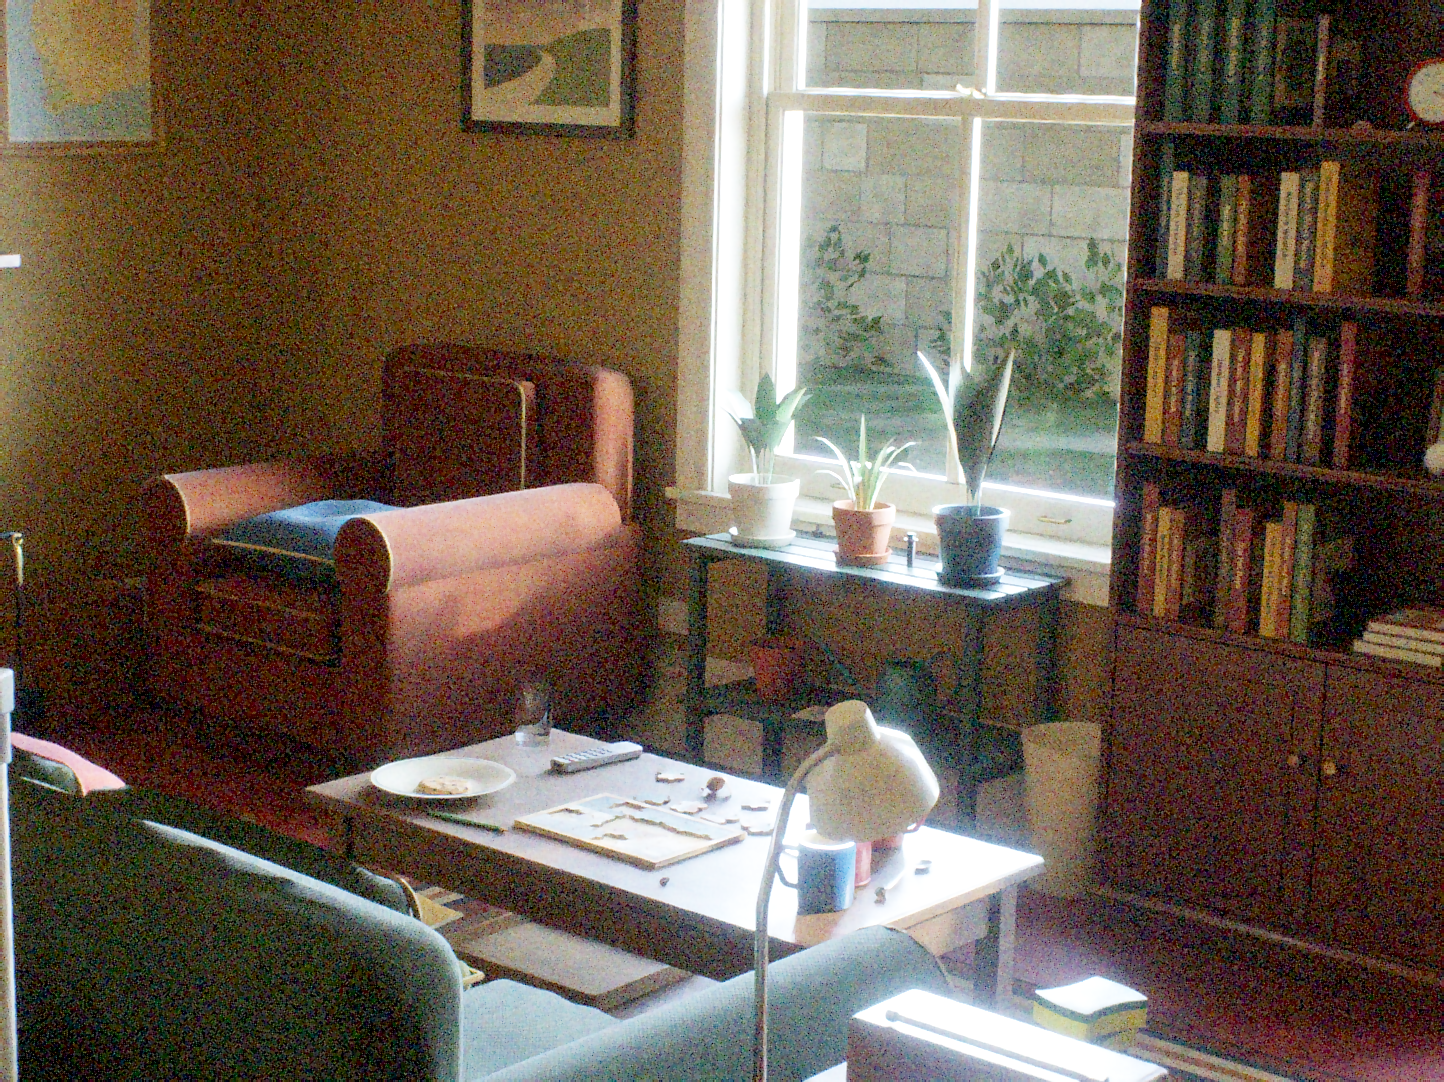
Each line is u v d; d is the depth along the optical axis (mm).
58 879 2343
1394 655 4255
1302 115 4377
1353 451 4280
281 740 5803
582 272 5812
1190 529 4512
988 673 5185
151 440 6398
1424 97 4156
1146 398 4507
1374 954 4314
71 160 6094
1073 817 4771
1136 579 4618
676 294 5626
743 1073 2423
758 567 5568
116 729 5861
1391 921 4283
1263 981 4391
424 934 2153
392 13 6129
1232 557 4437
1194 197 4398
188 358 6450
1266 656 4386
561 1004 3051
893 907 3440
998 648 5160
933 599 5255
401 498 5897
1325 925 4376
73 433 6213
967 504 4929
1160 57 4425
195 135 6366
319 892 2197
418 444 5797
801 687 5440
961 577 4872
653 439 5730
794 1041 2489
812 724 5133
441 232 6112
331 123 6332
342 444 6463
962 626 5214
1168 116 4413
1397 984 4275
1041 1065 2038
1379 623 4280
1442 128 4346
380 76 6187
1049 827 4799
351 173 6305
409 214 6181
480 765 4025
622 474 5610
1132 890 4631
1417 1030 4175
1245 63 4315
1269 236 4402
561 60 5753
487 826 3750
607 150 5710
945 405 4862
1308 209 4255
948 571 4903
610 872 3561
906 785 2222
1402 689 4220
